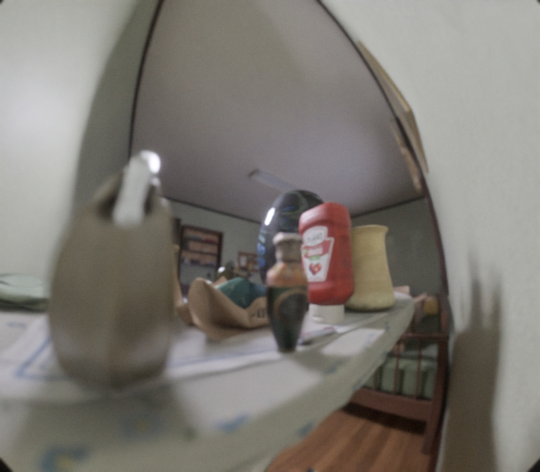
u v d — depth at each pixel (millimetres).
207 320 164
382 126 1702
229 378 81
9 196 253
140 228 56
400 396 555
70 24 187
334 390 79
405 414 489
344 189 3205
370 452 448
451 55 61
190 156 2340
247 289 211
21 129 228
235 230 4519
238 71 1224
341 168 2588
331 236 227
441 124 172
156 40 843
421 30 73
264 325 193
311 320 225
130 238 50
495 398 62
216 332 157
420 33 78
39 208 438
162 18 694
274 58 1114
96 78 524
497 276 102
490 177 87
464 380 206
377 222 3920
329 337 153
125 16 408
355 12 221
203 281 179
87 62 390
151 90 1277
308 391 71
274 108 1629
